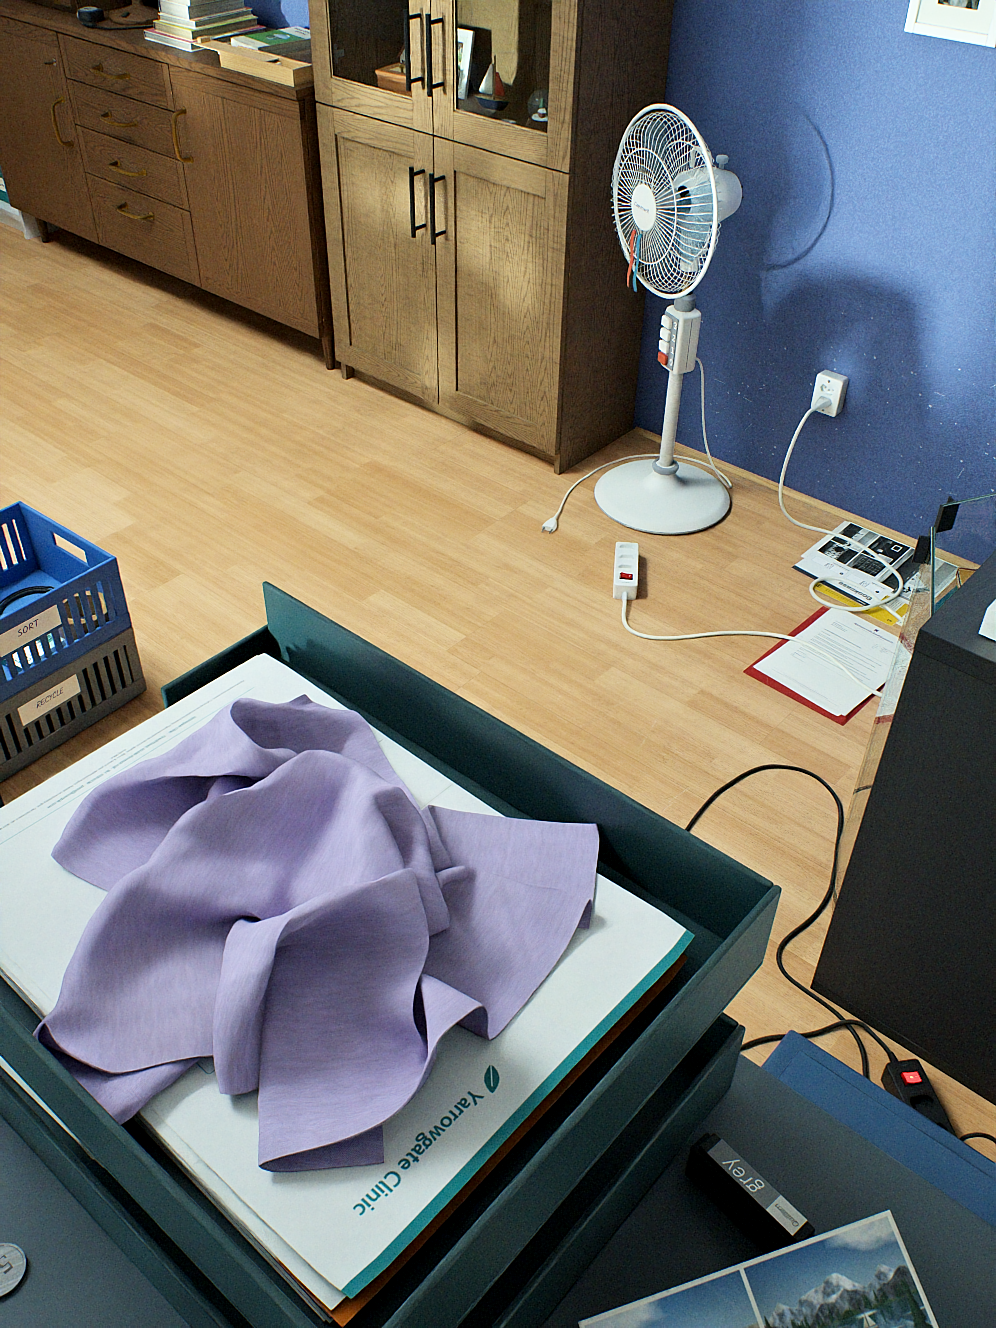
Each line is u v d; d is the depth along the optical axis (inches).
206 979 20.11
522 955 20.51
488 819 23.07
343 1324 16.19
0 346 141.01
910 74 91.86
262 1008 19.33
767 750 90.21
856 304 103.96
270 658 26.51
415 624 101.43
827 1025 72.04
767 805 85.86
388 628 100.97
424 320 121.15
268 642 27.74
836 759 89.56
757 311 110.77
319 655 26.50
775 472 118.23
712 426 120.60
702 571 107.88
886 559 109.56
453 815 23.12
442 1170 17.53
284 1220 17.01
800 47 96.40
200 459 121.79
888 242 99.40
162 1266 19.41
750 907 20.80
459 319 118.22
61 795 23.28
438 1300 15.58
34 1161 22.88
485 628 101.14
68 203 152.02
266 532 111.79
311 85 116.49
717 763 89.08
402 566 107.89
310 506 115.31
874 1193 22.61
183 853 20.88
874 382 106.43
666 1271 21.47
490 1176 18.35
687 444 123.84
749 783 87.53
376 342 128.19
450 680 95.93
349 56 116.31
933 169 94.16
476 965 20.38
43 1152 22.08
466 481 119.18
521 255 108.98
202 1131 18.15
